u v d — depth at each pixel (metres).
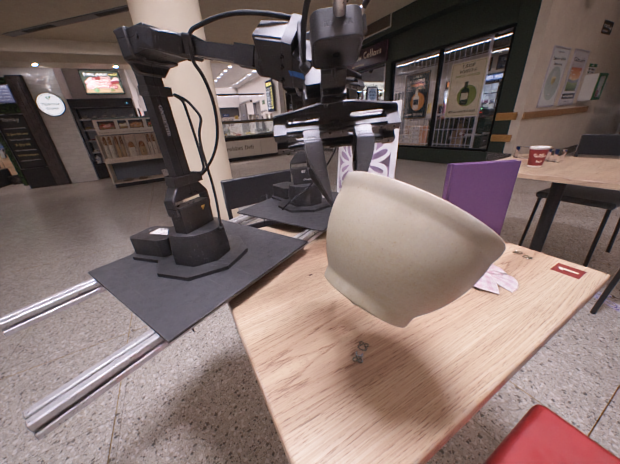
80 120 6.414
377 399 0.304
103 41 5.698
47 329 1.500
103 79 6.663
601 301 1.278
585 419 0.883
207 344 1.310
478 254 0.180
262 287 0.531
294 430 0.279
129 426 0.967
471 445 0.838
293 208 0.869
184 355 1.256
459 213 0.169
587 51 4.411
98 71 6.566
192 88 1.737
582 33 4.156
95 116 6.689
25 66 5.433
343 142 0.308
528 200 2.966
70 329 1.486
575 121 5.219
